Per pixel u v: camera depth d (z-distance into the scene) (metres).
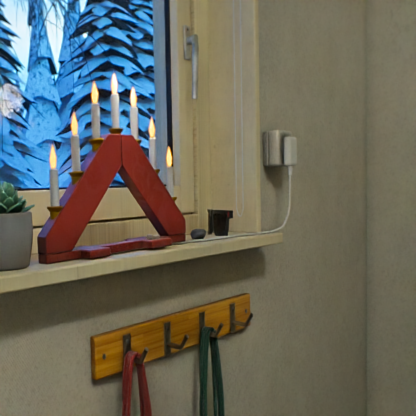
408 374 1.639
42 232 0.836
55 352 0.870
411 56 1.577
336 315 1.576
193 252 0.997
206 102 1.326
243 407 1.251
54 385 0.870
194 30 1.289
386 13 1.623
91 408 0.927
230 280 1.202
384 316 1.684
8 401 0.811
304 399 1.454
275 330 1.341
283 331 1.368
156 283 1.033
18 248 0.767
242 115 1.260
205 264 1.137
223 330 1.162
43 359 0.854
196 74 1.240
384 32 1.631
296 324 1.413
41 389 0.853
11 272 0.752
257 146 1.242
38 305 0.845
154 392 1.037
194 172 1.317
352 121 1.616
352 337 1.657
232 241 1.084
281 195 1.344
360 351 1.701
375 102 1.664
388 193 1.651
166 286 1.053
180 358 1.088
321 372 1.519
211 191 1.347
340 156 1.567
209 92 1.333
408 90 1.589
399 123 1.614
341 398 1.614
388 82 1.631
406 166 1.606
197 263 1.118
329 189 1.524
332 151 1.531
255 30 1.224
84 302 0.910
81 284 0.904
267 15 1.278
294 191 1.388
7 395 0.810
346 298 1.620
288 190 1.367
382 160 1.659
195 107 1.301
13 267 0.768
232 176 1.294
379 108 1.656
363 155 1.678
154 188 0.985
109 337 0.931
